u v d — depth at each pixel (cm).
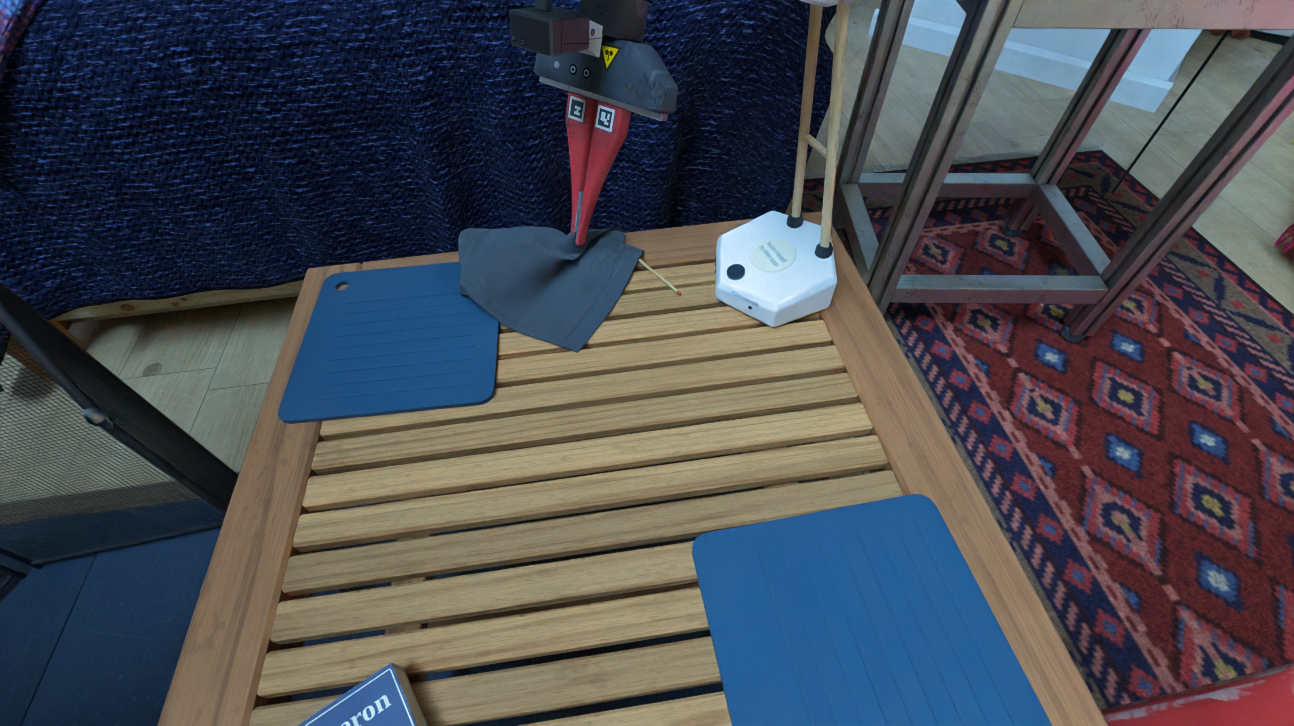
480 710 33.2
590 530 39.9
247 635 35.9
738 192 98.1
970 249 123.6
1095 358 104.0
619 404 46.5
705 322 52.0
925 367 103.7
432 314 52.6
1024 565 80.9
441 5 71.4
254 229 89.6
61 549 81.4
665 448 43.9
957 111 72.5
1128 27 63.5
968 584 36.4
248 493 42.1
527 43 40.3
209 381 106.2
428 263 57.8
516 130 80.6
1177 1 61.3
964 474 41.8
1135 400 98.1
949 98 70.6
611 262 56.3
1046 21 63.4
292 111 76.6
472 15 72.2
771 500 41.0
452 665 34.8
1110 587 78.7
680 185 95.0
